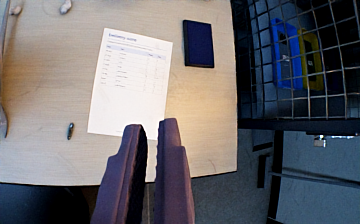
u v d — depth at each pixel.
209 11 0.516
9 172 0.337
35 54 0.367
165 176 0.099
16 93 0.351
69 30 0.393
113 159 0.116
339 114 0.804
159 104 0.458
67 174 0.384
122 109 0.429
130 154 0.119
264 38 0.612
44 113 0.373
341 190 1.097
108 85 0.421
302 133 1.508
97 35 0.415
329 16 0.781
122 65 0.432
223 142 0.515
